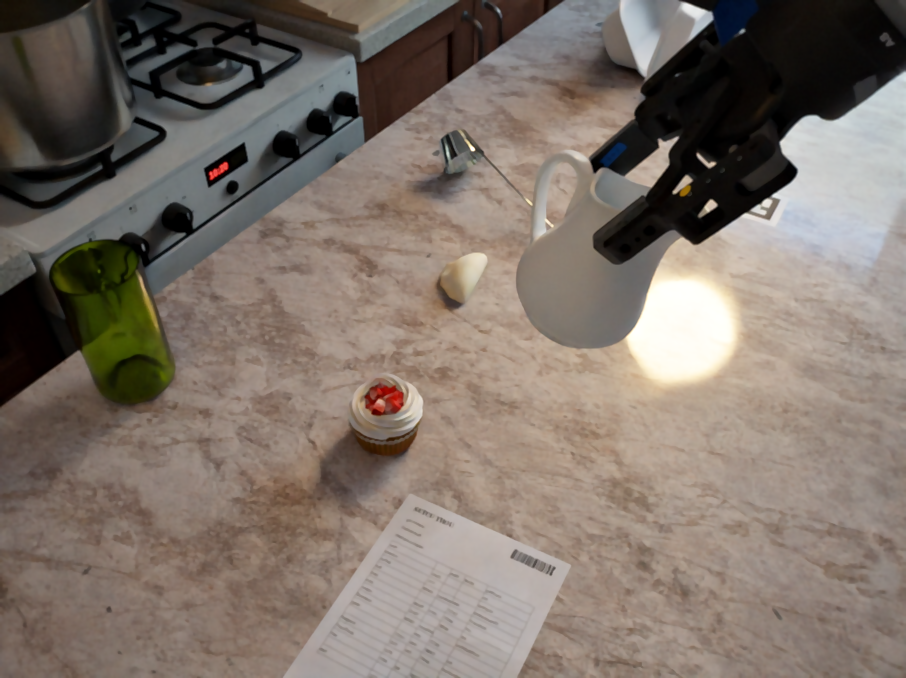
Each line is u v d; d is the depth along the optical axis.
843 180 1.052
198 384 0.798
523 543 0.675
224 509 0.697
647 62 1.258
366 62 1.381
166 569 0.657
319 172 1.325
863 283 0.909
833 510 0.699
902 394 0.793
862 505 0.702
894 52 0.355
